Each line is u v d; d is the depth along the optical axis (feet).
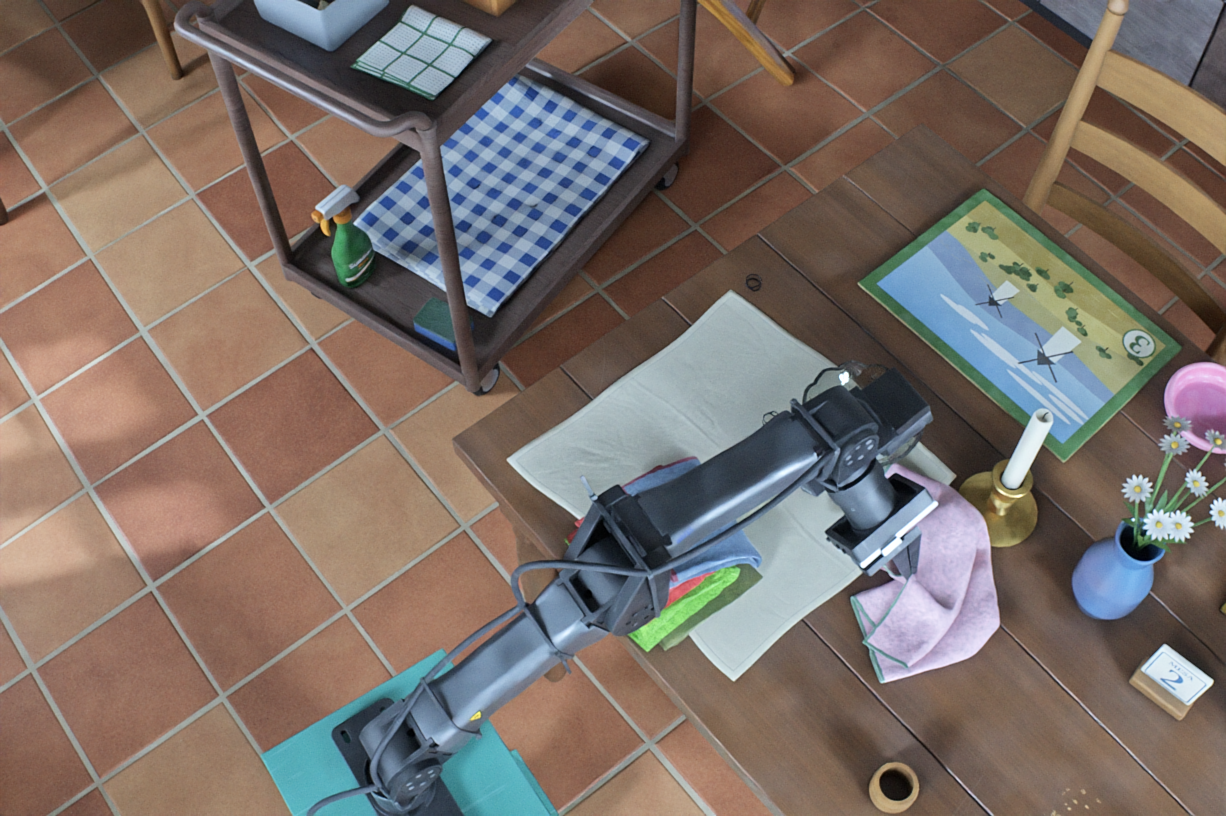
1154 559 4.047
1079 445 4.797
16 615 7.150
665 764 6.662
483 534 7.402
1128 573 4.135
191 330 8.230
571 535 4.623
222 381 8.008
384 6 6.312
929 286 5.216
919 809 4.086
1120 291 5.211
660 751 6.699
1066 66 9.426
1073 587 4.384
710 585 4.440
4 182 9.001
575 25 9.714
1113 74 5.507
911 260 5.290
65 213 8.824
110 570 7.306
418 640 7.057
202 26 6.226
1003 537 4.582
